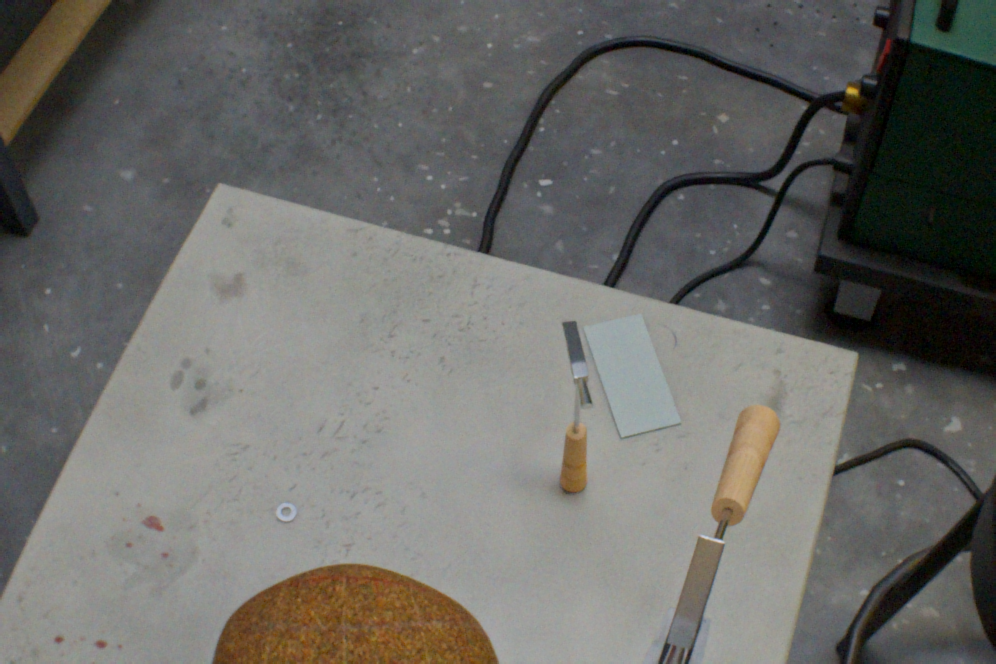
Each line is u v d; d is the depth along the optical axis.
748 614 0.908
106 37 2.352
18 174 1.978
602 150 2.194
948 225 1.741
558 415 1.006
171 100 2.250
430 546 0.936
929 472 1.837
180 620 0.890
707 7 2.416
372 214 2.102
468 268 1.088
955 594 1.717
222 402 1.004
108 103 2.246
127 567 0.913
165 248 2.051
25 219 2.035
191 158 2.168
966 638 1.676
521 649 0.889
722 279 2.039
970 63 1.501
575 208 2.118
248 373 1.021
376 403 1.008
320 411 1.002
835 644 1.675
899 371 1.942
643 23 2.384
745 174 2.140
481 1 2.412
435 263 1.091
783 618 0.906
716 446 0.992
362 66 2.304
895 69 1.545
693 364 1.037
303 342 1.040
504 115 2.237
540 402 1.013
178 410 0.997
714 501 0.529
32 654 0.862
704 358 1.040
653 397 1.015
